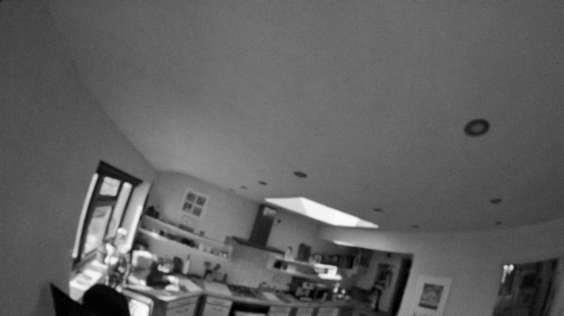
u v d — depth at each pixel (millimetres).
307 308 2689
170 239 2400
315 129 678
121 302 549
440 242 1717
